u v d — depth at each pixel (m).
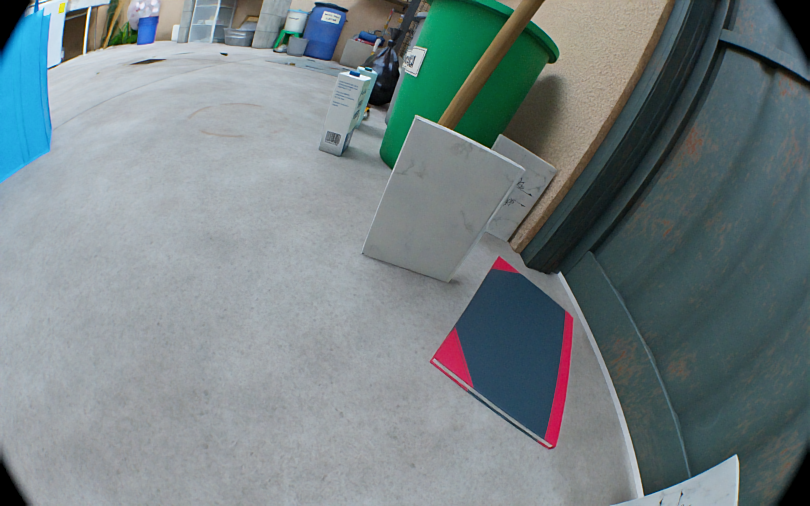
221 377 0.198
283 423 0.196
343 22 2.042
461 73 0.455
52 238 0.148
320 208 0.437
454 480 0.206
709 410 0.160
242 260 0.301
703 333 0.215
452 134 0.273
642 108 0.303
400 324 0.331
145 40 1.420
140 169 0.319
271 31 1.940
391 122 0.625
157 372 0.166
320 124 0.731
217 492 0.124
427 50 0.468
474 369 0.302
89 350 0.128
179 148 0.403
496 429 0.264
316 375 0.243
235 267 0.290
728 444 0.097
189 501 0.104
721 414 0.134
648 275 0.353
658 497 0.128
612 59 0.339
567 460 0.249
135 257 0.225
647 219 0.365
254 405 0.195
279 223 0.374
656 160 0.339
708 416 0.155
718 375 0.166
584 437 0.284
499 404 0.275
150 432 0.126
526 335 0.381
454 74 0.462
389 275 0.386
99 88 0.463
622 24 0.291
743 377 0.123
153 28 1.399
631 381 0.312
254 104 0.698
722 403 0.142
